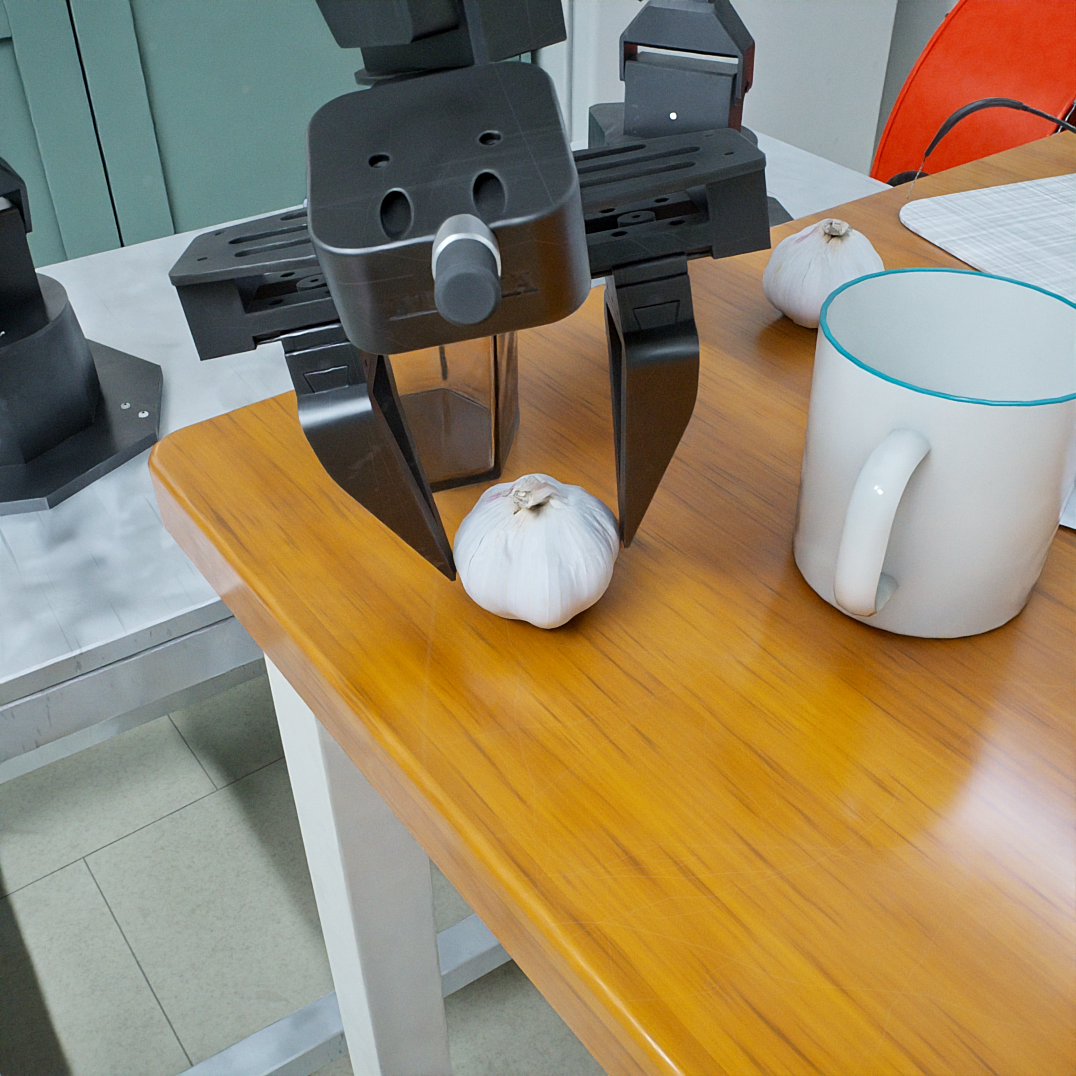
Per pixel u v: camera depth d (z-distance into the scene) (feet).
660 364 0.969
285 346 0.968
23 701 1.849
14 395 2.161
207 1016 3.406
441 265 0.564
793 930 0.886
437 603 1.196
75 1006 3.429
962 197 2.063
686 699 1.084
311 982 3.497
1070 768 1.011
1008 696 1.083
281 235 0.965
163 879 3.796
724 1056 0.805
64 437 2.293
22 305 2.250
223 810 4.027
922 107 4.490
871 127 6.936
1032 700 1.078
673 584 1.218
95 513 2.150
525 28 0.828
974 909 0.898
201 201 5.032
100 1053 3.311
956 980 0.849
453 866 1.015
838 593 1.028
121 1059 3.297
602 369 1.584
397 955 1.978
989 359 1.203
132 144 4.698
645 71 2.895
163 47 4.602
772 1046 0.810
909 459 0.966
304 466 1.400
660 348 0.965
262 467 1.399
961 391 1.238
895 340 1.216
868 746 1.035
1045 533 1.087
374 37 0.815
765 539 1.278
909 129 4.543
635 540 1.279
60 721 1.911
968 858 0.937
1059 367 1.140
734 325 1.685
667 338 0.967
